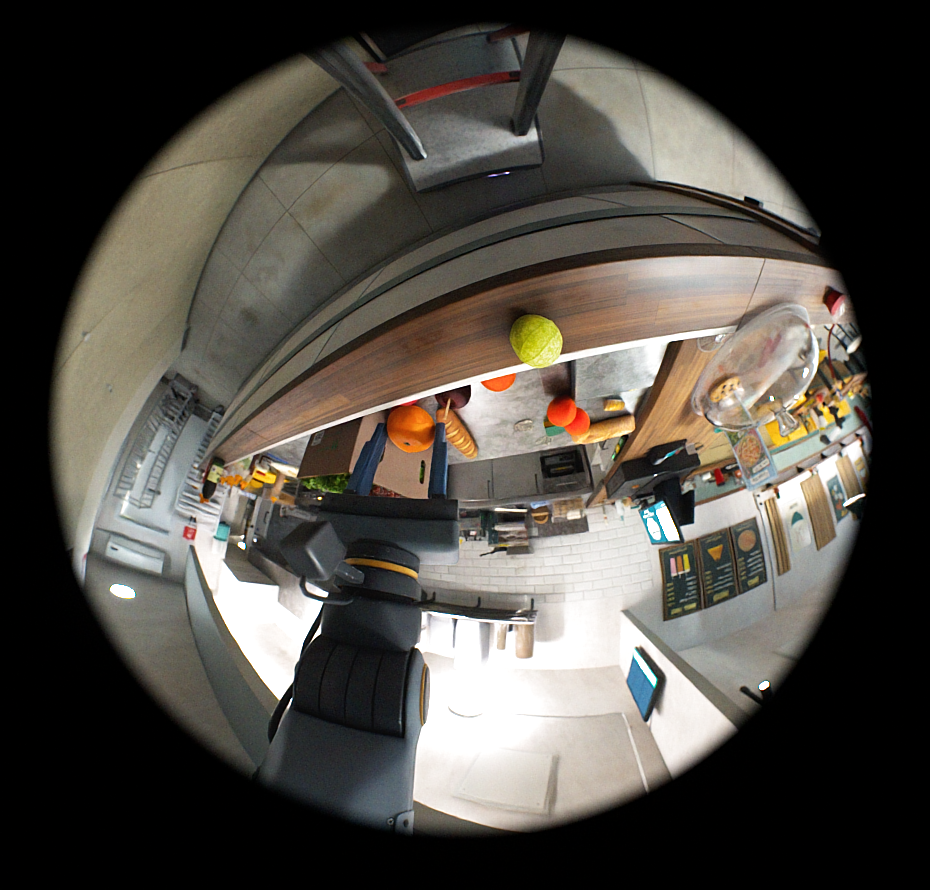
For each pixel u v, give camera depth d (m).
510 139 0.357
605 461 1.155
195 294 0.788
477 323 0.229
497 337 0.245
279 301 1.063
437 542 0.152
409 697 0.064
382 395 0.344
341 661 0.075
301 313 1.177
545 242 0.265
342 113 0.257
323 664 0.069
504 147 0.388
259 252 0.742
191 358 1.298
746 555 0.870
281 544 0.077
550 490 1.761
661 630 1.034
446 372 0.299
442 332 0.241
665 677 0.396
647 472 0.780
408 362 0.283
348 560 0.134
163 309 0.488
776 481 0.914
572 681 1.007
